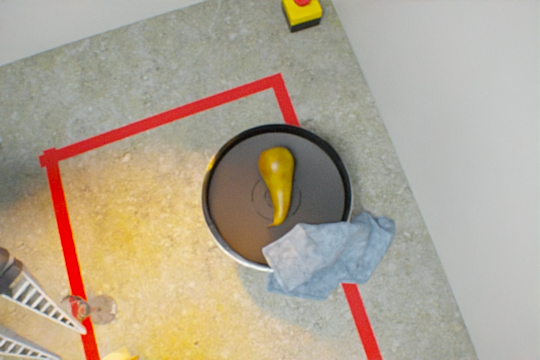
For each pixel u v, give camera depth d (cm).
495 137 59.1
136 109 100.7
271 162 78.2
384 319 89.2
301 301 90.4
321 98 100.3
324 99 100.2
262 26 104.8
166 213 95.1
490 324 77.5
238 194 83.2
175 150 98.3
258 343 88.7
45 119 100.7
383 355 87.7
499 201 63.0
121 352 58.2
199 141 98.6
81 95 101.8
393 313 89.5
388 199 94.8
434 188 83.4
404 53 77.6
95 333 89.8
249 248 80.9
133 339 89.4
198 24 105.3
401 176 95.8
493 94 56.5
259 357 88.1
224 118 99.7
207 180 81.8
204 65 102.8
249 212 82.4
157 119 100.0
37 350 53.3
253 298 90.8
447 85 67.0
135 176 97.1
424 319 89.1
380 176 95.9
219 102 100.6
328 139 98.1
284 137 85.5
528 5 45.3
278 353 88.2
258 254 80.6
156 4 102.4
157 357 88.5
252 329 89.4
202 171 97.0
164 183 96.6
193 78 102.1
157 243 93.7
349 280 90.7
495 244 67.7
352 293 90.5
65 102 101.5
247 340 88.9
